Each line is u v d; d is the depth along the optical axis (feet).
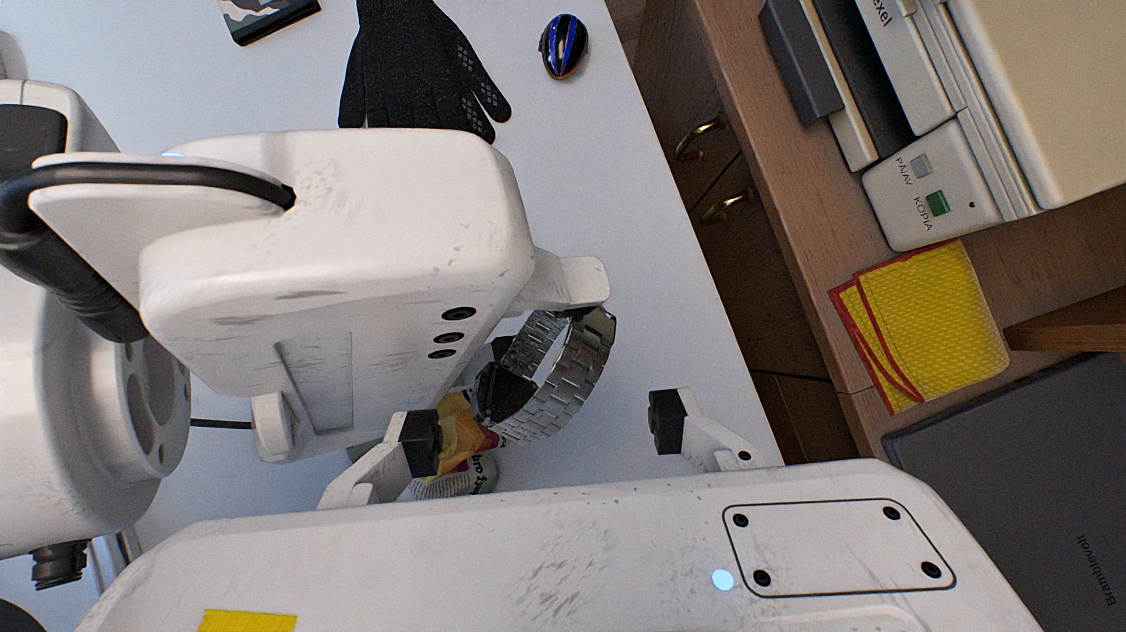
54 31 1.657
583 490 0.401
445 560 0.350
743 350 2.436
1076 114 0.937
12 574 1.523
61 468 0.350
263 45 1.642
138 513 0.463
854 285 1.421
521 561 0.347
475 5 1.642
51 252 0.251
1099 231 1.451
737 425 1.525
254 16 1.597
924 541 0.346
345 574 0.344
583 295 0.526
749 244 1.927
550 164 1.596
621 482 0.408
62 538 0.388
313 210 0.279
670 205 1.580
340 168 0.293
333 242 0.276
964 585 0.318
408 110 1.564
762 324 2.079
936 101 1.100
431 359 0.469
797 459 2.224
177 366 0.528
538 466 1.524
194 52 1.644
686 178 2.385
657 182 1.587
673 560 0.342
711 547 0.350
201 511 1.529
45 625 1.510
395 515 0.385
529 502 0.391
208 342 0.298
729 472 0.412
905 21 1.104
